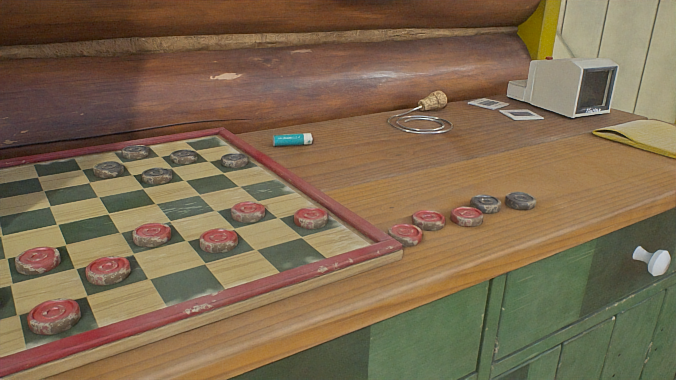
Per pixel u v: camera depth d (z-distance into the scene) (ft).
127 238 1.485
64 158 2.037
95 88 2.191
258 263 1.385
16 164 1.949
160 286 1.278
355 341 1.456
